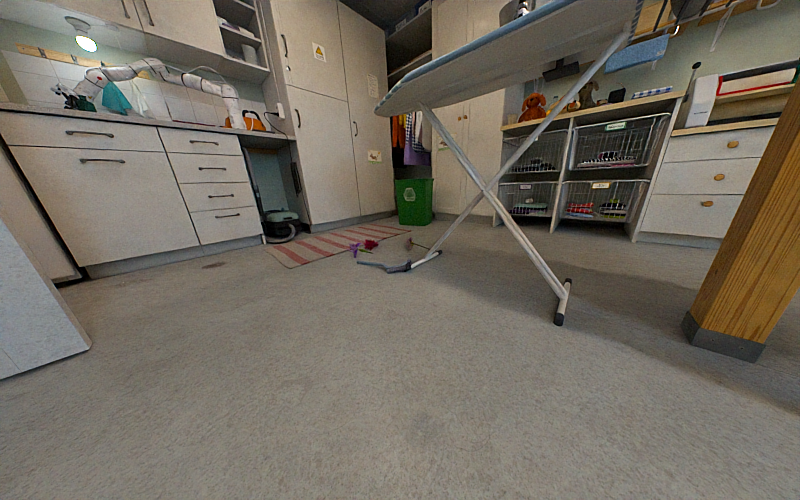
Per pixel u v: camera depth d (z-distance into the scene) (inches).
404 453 14.31
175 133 49.88
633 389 17.78
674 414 15.78
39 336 22.07
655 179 49.76
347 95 80.62
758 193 17.85
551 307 29.52
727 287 19.47
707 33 51.93
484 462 13.65
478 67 27.71
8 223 20.10
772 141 17.60
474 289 35.32
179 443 15.38
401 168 133.83
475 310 29.66
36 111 36.67
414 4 84.28
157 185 49.24
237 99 62.74
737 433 14.40
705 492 11.82
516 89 73.60
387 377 20.02
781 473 12.36
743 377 18.26
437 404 17.38
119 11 46.40
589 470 13.02
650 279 35.85
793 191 16.12
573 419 15.82
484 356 21.89
